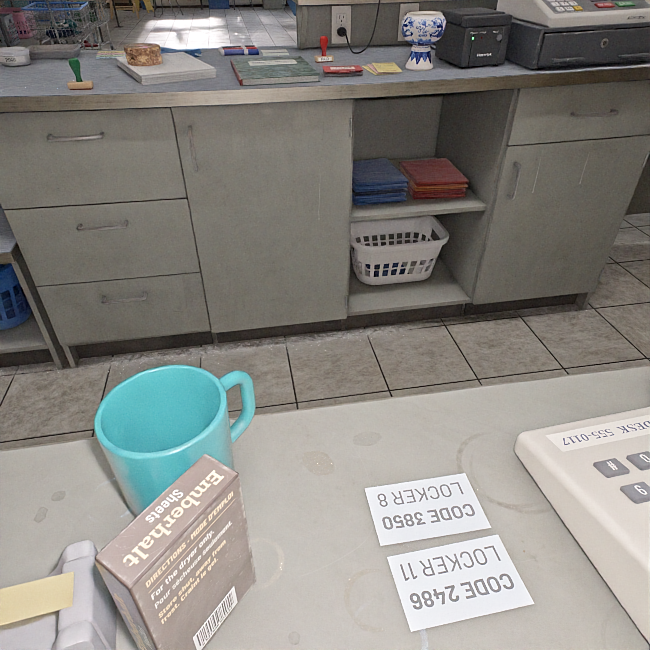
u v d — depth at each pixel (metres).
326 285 1.810
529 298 2.012
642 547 0.295
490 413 0.448
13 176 1.422
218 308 1.789
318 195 1.604
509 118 1.584
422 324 2.052
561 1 1.502
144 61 1.473
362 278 2.059
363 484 0.390
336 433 0.430
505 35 1.513
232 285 1.744
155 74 1.400
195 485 0.260
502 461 0.407
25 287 1.640
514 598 0.321
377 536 0.356
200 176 1.506
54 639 0.287
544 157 1.662
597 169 1.723
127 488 0.323
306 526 0.362
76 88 1.344
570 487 0.342
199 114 1.406
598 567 0.326
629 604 0.305
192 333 1.916
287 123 1.459
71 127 1.373
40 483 0.394
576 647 0.302
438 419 0.442
